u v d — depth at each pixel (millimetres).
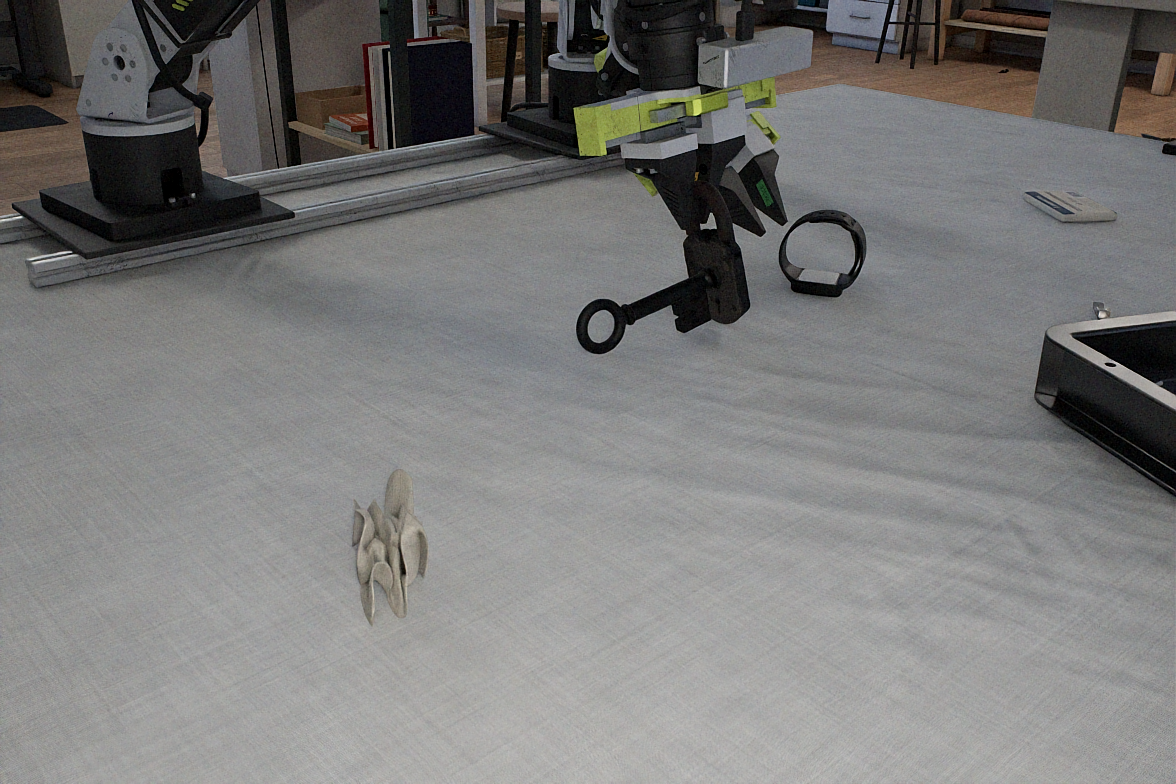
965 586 547
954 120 1542
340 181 1206
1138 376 637
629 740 448
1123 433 658
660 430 691
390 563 524
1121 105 5572
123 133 941
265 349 795
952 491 629
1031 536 588
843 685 480
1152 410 633
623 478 637
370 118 3214
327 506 605
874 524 597
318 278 930
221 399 721
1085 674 488
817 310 880
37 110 5054
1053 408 693
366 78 3162
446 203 1136
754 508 610
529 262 974
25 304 867
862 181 1239
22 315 846
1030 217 1122
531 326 841
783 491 626
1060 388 705
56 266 901
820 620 520
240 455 655
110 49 922
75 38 5463
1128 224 1105
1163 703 472
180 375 753
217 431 681
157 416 698
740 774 432
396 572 514
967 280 949
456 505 608
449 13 7233
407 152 1249
